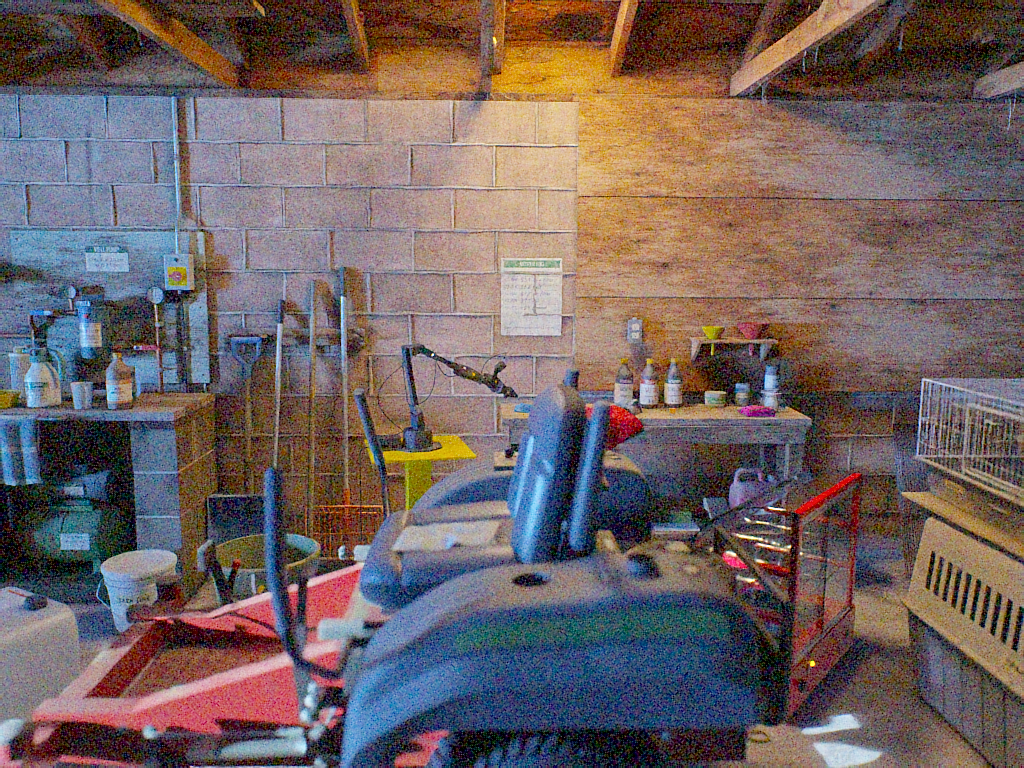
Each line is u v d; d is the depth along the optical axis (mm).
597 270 3917
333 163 3865
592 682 1519
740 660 1551
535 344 4013
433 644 1553
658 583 1605
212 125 3823
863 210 3917
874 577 3977
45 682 2625
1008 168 3911
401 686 1549
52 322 3903
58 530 3647
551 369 4031
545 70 3941
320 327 3968
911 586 2850
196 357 3947
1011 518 2430
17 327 3901
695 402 4077
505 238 3937
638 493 2590
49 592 3590
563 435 1922
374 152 3864
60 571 3743
